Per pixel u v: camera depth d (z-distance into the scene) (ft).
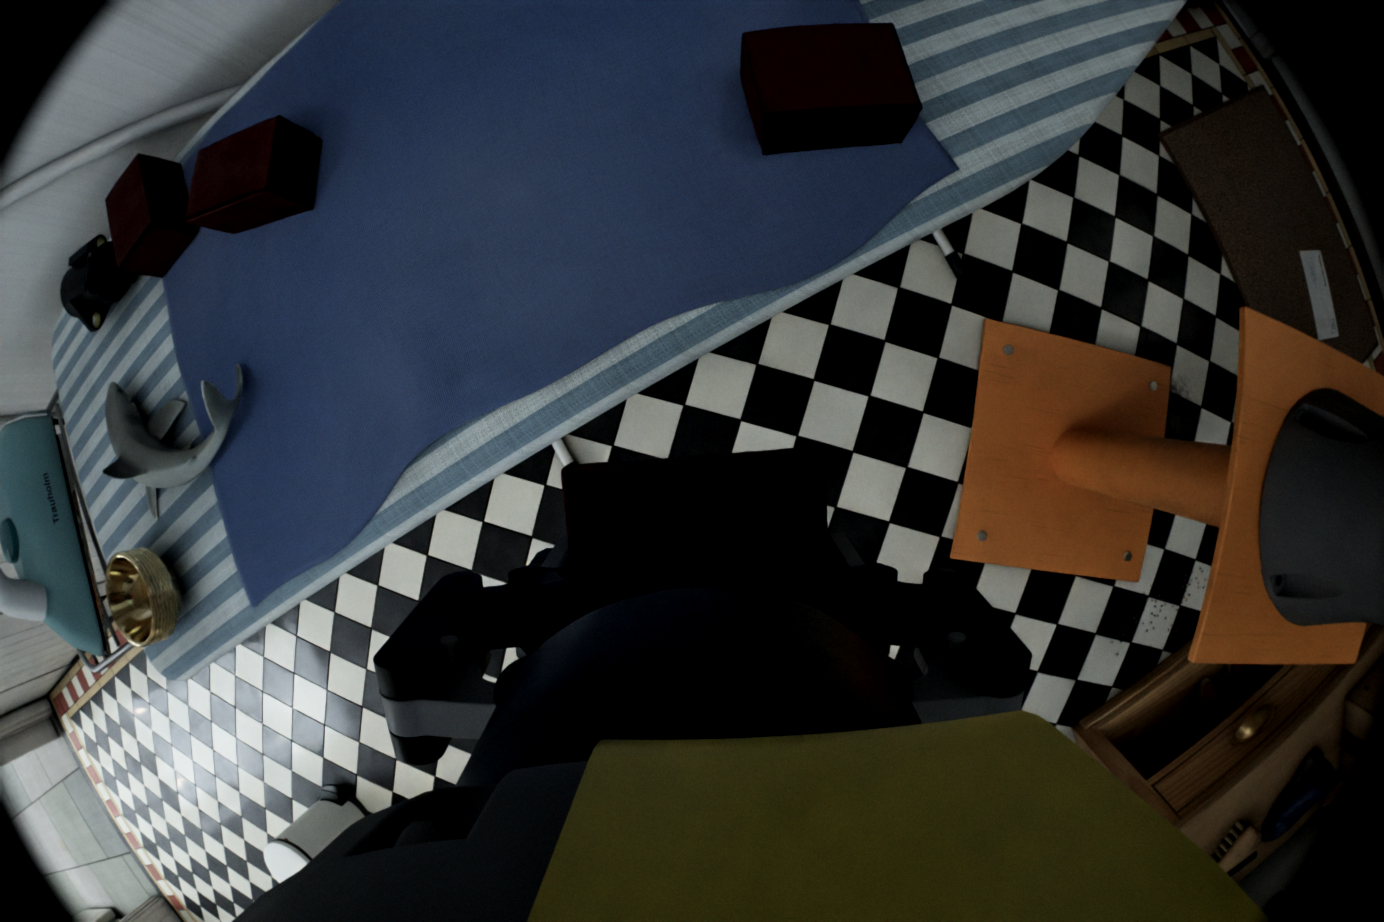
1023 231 3.622
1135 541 3.673
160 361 1.262
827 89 0.868
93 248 1.064
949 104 1.004
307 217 1.173
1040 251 3.620
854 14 0.997
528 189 1.113
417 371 1.160
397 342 1.167
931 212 1.037
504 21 1.082
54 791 5.737
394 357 1.170
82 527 1.418
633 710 0.224
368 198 1.152
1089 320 3.620
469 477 1.187
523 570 0.593
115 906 5.898
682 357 1.124
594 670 0.265
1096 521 3.702
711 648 0.266
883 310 3.798
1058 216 3.573
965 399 3.788
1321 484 1.196
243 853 5.000
